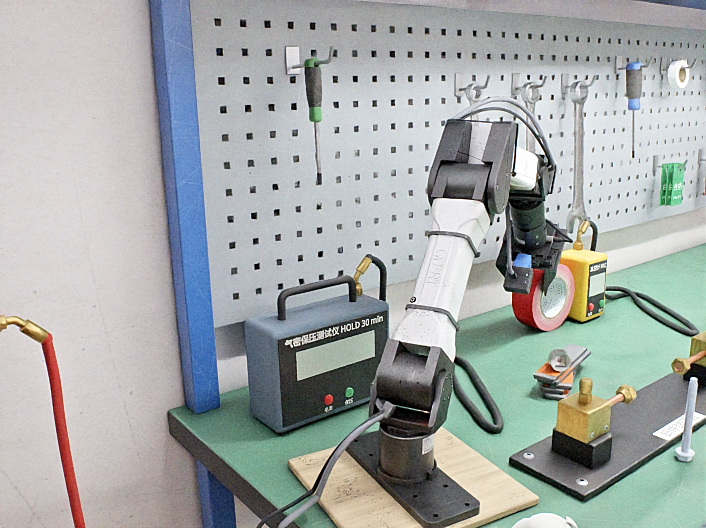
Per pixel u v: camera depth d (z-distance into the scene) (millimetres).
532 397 1009
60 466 917
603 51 1425
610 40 1434
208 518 1013
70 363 900
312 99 938
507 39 1239
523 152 1002
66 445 703
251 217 1027
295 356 895
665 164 1602
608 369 1101
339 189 1071
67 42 823
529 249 1188
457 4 1199
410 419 765
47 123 827
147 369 970
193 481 1051
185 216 909
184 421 959
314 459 835
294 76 1026
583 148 1368
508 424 930
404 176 1149
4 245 823
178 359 997
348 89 1045
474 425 930
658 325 1294
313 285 937
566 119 1390
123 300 929
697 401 958
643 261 1762
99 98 859
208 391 982
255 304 1016
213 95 913
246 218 979
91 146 864
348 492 764
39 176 833
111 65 860
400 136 1127
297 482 804
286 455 864
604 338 1235
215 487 996
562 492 770
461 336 1263
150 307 955
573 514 729
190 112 886
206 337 963
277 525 765
